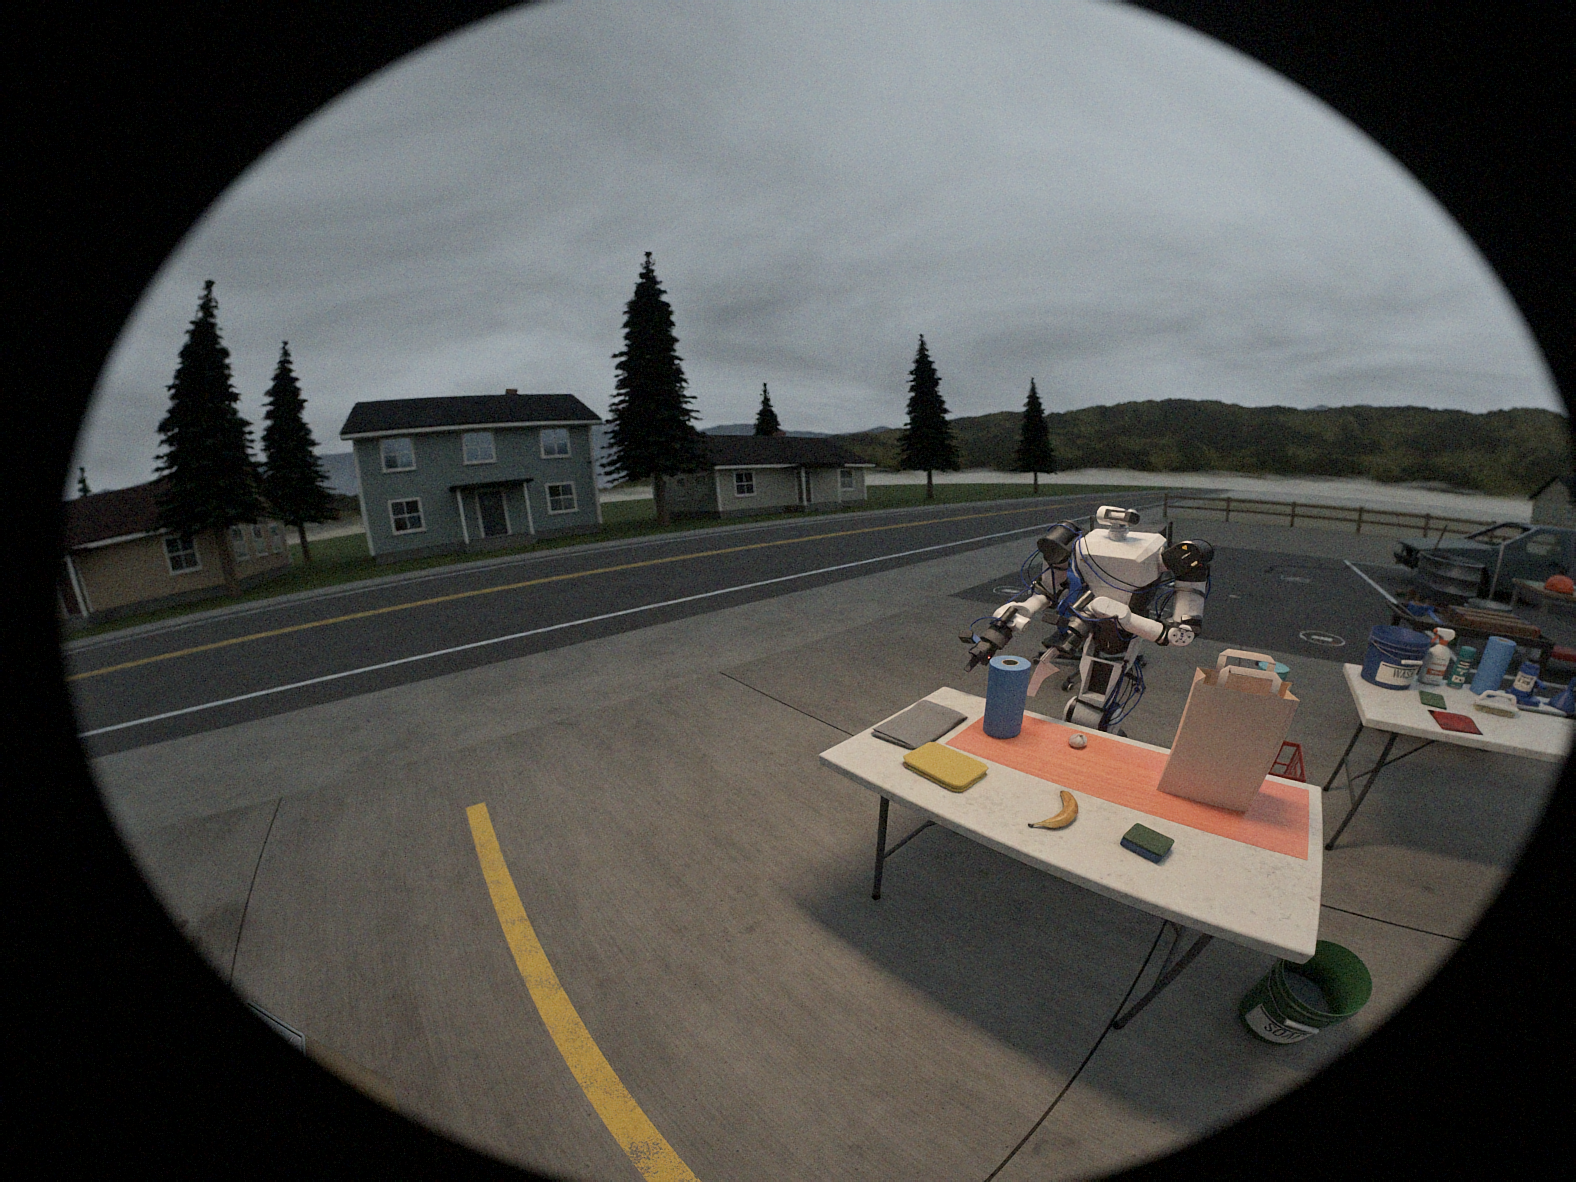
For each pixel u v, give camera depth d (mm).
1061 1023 765
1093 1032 713
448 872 1309
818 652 3801
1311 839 623
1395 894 768
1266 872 584
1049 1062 652
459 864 1365
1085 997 833
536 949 1035
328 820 1438
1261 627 3565
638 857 1539
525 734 2473
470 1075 540
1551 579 1477
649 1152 435
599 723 2649
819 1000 934
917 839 1631
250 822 1255
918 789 1044
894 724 1337
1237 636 3418
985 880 1373
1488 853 688
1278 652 2967
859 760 1188
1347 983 492
